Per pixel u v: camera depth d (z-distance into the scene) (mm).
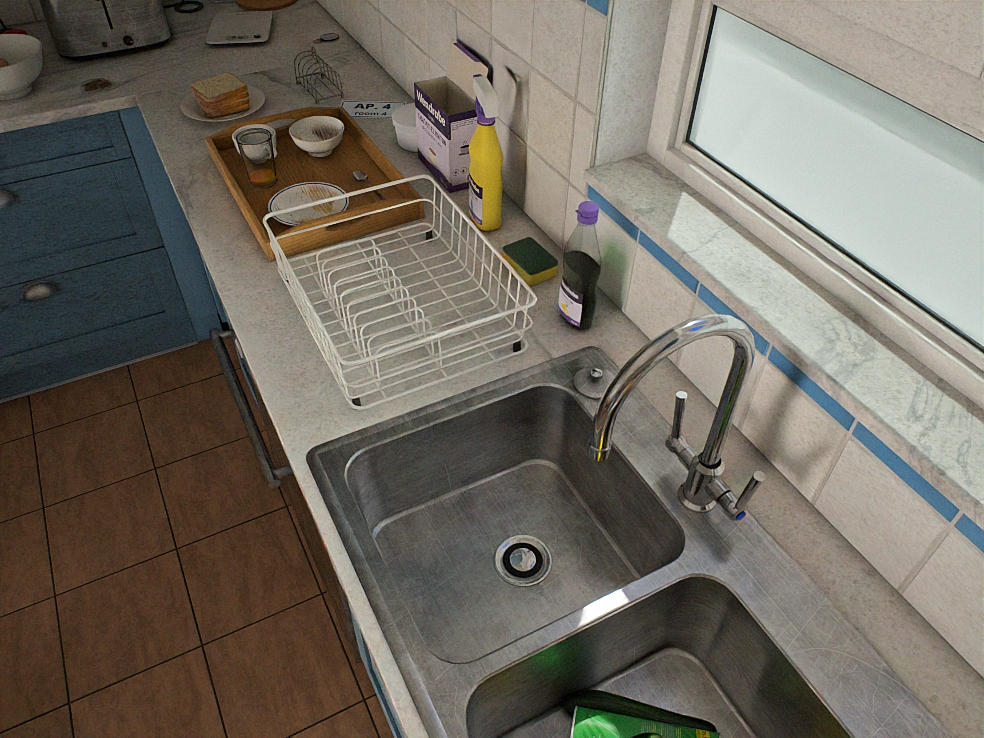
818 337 988
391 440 1132
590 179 1271
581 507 1254
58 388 2450
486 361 1252
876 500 943
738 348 844
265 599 1936
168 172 1658
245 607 1920
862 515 973
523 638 913
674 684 1049
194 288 2392
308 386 1207
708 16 1116
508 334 1187
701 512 1040
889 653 907
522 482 1289
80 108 1880
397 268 1426
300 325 1310
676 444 1051
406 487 1211
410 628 920
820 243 1061
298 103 1895
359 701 1760
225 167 1593
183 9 2311
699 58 1159
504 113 1498
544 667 936
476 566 1175
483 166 1411
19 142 1908
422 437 1160
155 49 2117
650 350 768
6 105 1872
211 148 1649
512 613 1120
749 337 828
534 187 1484
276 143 1735
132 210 2143
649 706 993
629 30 1148
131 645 1847
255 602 1930
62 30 1992
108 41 2046
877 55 877
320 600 1936
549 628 922
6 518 2100
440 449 1196
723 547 1004
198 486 2183
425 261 1442
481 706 912
